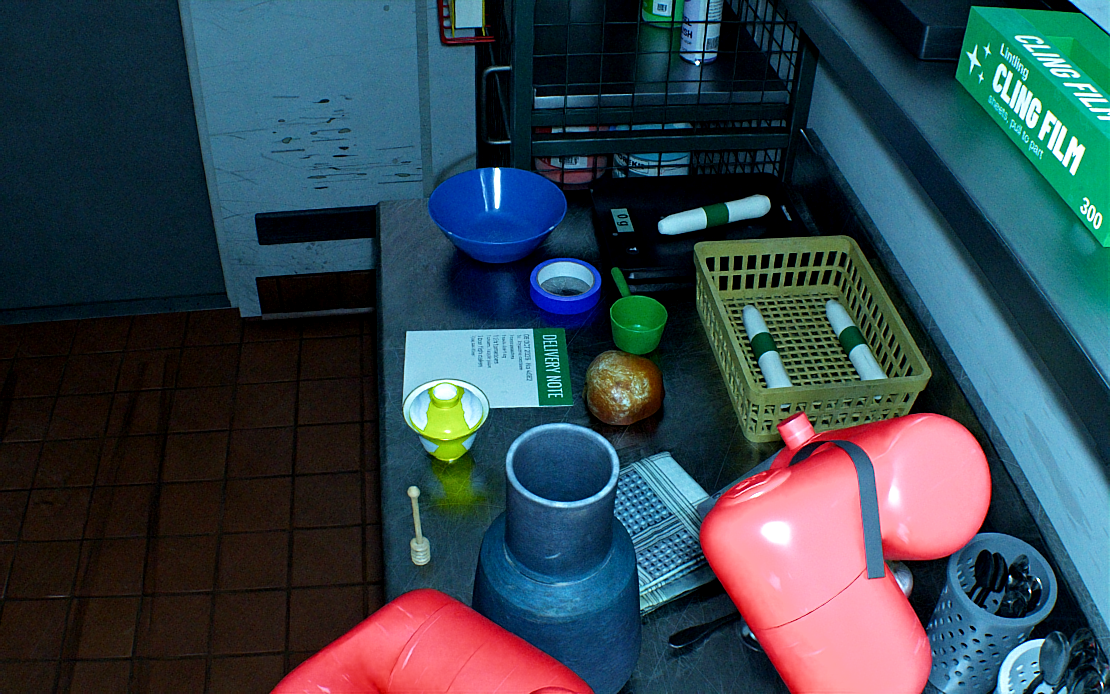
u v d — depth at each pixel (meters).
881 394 1.249
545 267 1.503
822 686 0.491
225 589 2.174
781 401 1.231
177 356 2.731
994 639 0.936
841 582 0.484
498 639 0.699
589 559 0.858
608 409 1.281
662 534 1.150
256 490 2.391
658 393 1.298
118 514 2.311
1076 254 0.696
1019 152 0.803
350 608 2.154
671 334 1.436
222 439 2.509
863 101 0.920
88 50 2.416
